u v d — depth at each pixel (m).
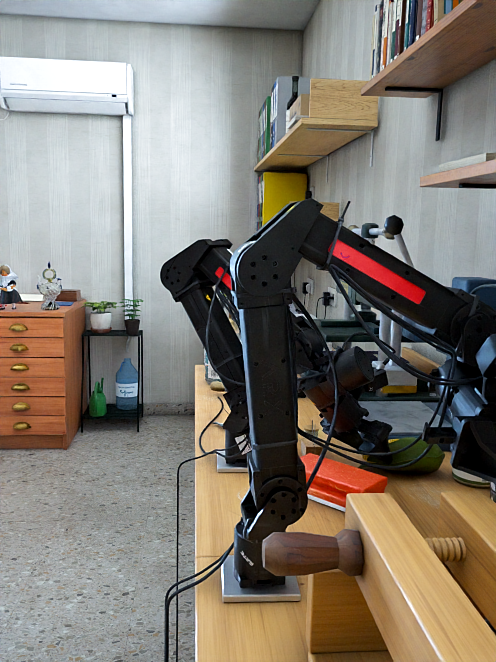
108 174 4.064
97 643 1.943
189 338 4.283
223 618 0.667
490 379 0.653
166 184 4.106
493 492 0.923
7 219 4.054
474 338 0.685
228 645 0.624
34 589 2.224
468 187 1.213
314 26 3.649
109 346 4.244
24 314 3.454
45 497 2.979
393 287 0.678
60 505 2.897
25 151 3.997
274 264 0.653
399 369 1.248
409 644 0.423
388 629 0.468
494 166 1.000
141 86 3.995
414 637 0.413
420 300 0.684
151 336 4.258
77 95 3.784
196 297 1.080
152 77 3.992
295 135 2.585
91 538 2.596
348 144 2.812
